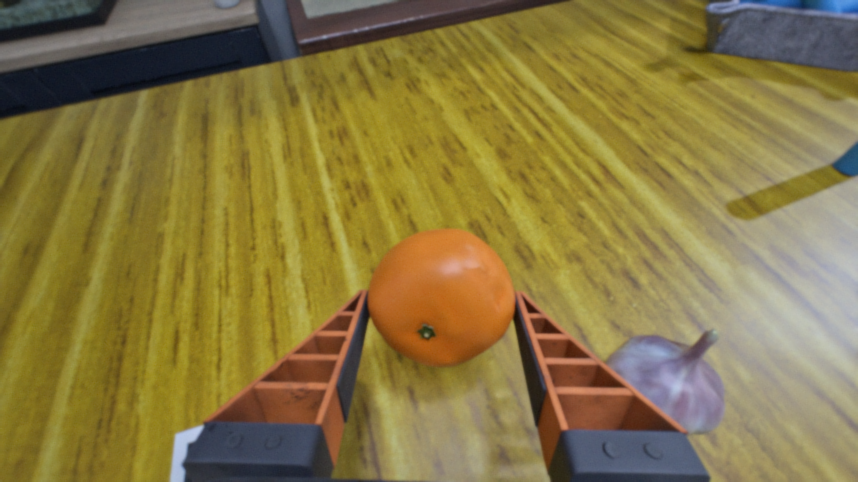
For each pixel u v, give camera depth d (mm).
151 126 424
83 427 223
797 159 334
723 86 413
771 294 253
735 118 376
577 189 326
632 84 425
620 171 337
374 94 442
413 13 658
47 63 638
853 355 225
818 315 242
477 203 321
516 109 407
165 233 319
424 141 380
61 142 414
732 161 337
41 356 254
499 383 226
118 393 235
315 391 124
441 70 469
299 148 384
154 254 305
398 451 206
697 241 284
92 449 215
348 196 335
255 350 248
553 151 359
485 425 212
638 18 532
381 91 445
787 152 341
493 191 330
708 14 416
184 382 237
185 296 278
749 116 377
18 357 254
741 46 441
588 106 403
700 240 285
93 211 341
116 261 303
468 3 673
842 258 268
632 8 554
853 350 227
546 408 123
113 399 233
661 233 291
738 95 401
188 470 104
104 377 242
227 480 92
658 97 406
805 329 237
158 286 285
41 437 221
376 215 319
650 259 276
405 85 451
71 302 280
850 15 384
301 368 139
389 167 357
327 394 120
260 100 447
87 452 215
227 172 366
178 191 352
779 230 286
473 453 204
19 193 363
